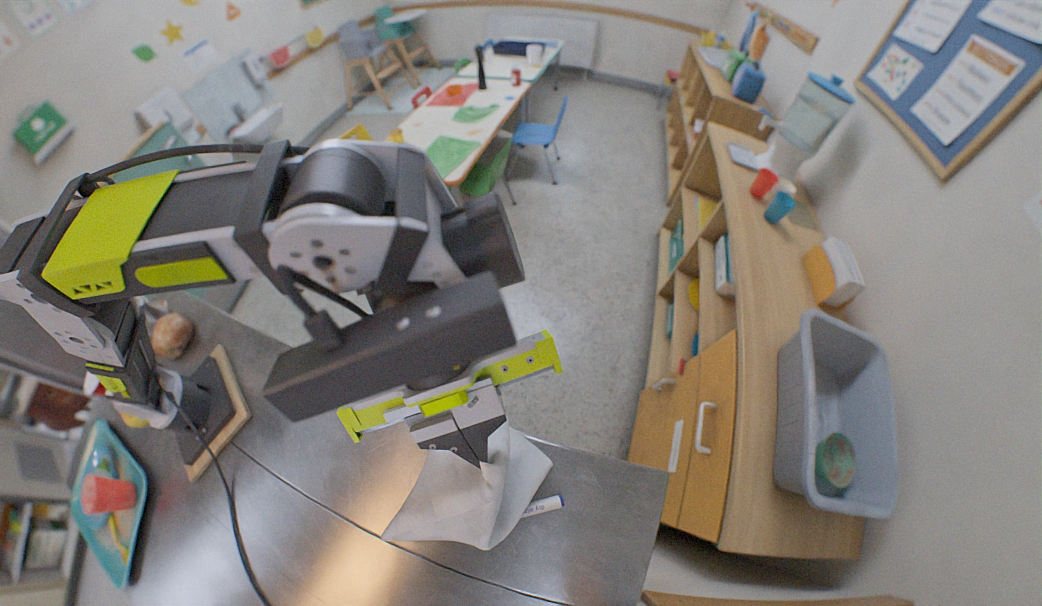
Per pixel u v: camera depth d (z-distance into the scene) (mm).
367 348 115
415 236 126
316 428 374
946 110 242
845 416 472
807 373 414
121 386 172
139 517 273
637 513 324
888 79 385
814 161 791
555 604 282
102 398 376
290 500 329
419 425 224
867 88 469
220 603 250
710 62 1252
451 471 268
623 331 1422
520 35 2365
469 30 2487
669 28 1945
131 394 195
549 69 2727
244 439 362
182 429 309
